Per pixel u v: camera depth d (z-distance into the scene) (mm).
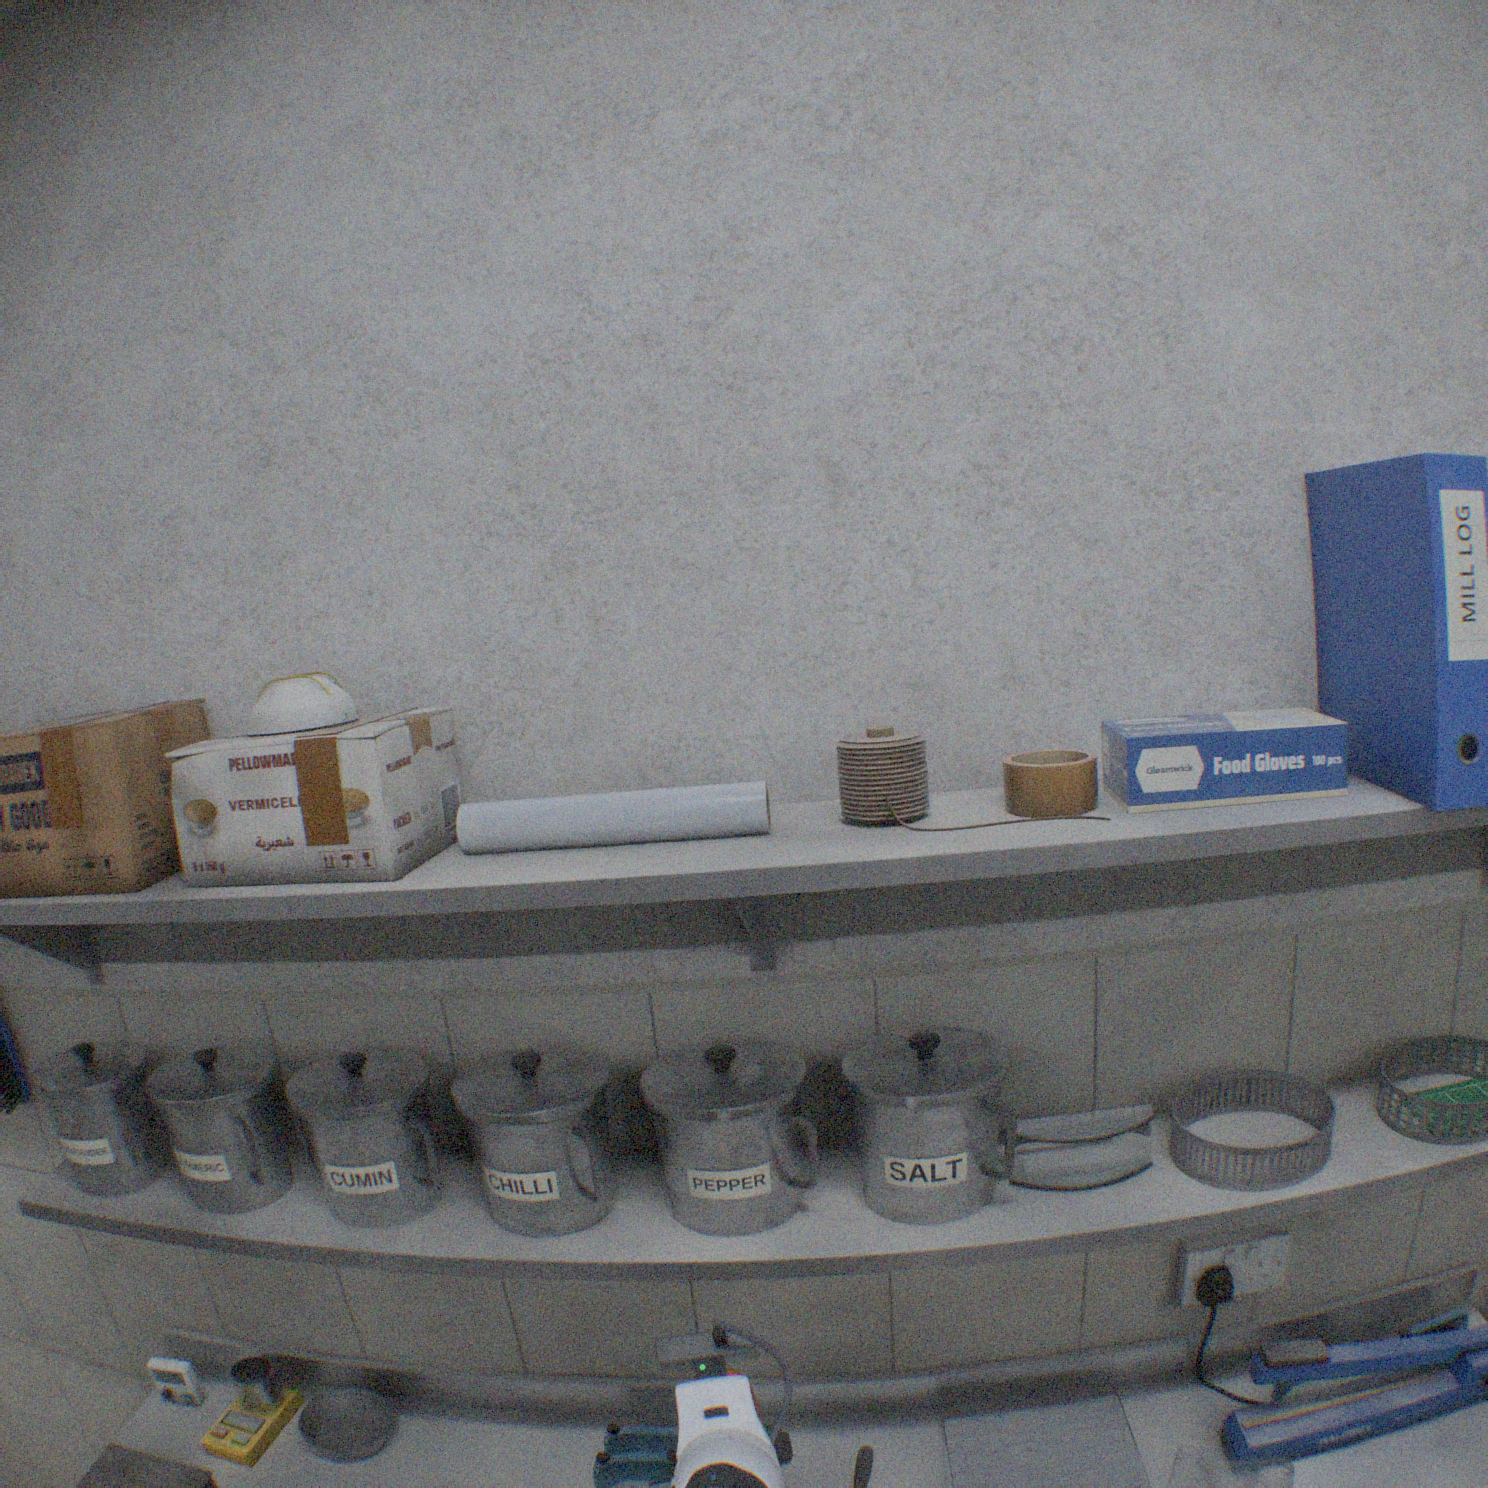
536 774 1197
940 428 1109
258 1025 1276
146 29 1049
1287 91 1002
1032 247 1066
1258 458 1090
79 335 1133
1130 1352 1267
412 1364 1352
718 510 1137
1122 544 1118
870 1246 1028
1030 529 1122
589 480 1139
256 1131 1129
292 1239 1068
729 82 1049
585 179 1079
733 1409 819
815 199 1071
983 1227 1037
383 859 980
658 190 1078
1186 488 1102
